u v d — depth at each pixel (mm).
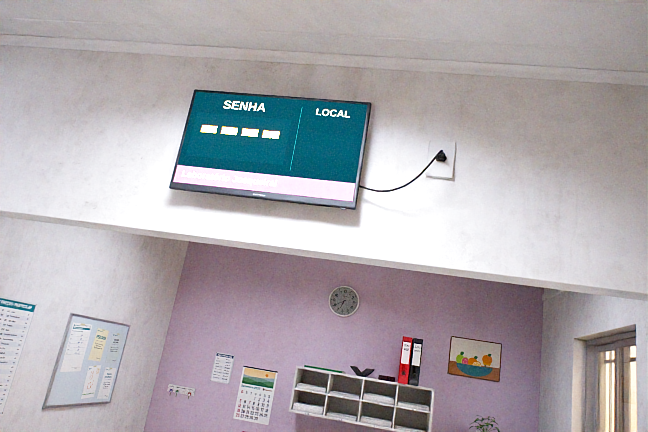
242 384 4256
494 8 1449
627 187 1536
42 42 1994
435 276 4310
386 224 1602
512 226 1547
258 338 4356
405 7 1503
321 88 1778
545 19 1458
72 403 3245
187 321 4484
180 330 4468
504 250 1529
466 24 1531
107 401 3638
